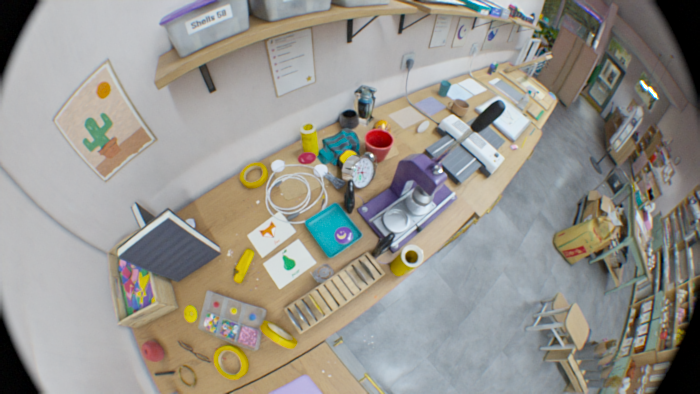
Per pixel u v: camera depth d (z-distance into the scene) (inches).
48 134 5.98
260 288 23.83
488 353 45.04
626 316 33.60
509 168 35.30
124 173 18.34
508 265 58.58
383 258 26.20
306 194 30.48
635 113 38.45
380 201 29.55
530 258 59.32
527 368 39.81
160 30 11.55
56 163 8.53
